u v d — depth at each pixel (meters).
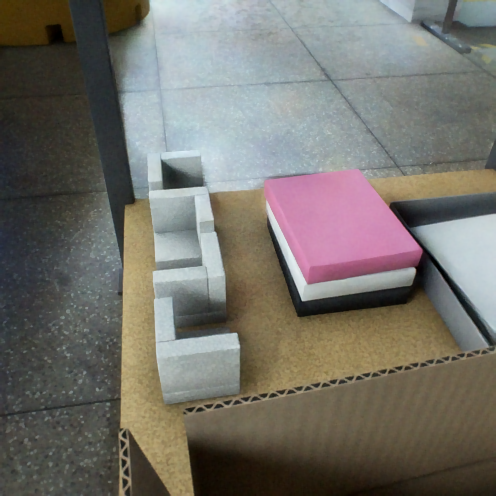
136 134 1.461
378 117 1.567
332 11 2.455
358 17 2.384
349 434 0.245
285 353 0.615
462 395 0.247
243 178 1.287
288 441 0.234
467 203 0.809
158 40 2.094
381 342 0.630
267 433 0.225
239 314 0.663
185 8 2.461
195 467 0.230
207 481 0.241
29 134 1.452
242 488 0.254
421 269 0.700
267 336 0.635
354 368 0.599
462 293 0.664
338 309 0.663
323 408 0.223
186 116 1.555
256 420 0.216
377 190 0.893
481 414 0.266
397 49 2.048
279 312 0.667
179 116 1.554
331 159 1.366
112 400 0.788
